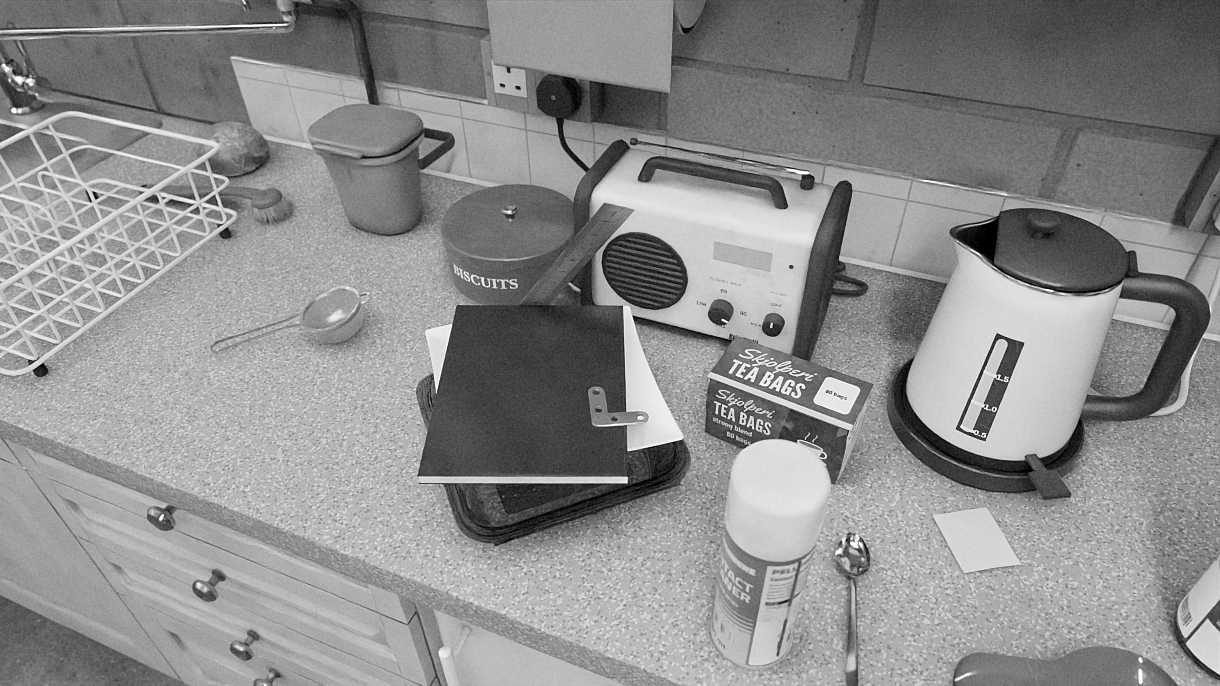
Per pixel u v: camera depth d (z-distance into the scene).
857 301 0.985
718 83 0.976
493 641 0.814
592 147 1.091
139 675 1.600
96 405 0.875
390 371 0.907
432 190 1.195
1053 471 0.734
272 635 1.093
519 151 1.142
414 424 0.846
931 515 0.750
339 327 0.910
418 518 0.757
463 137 1.166
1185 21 0.760
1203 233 0.859
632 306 0.935
